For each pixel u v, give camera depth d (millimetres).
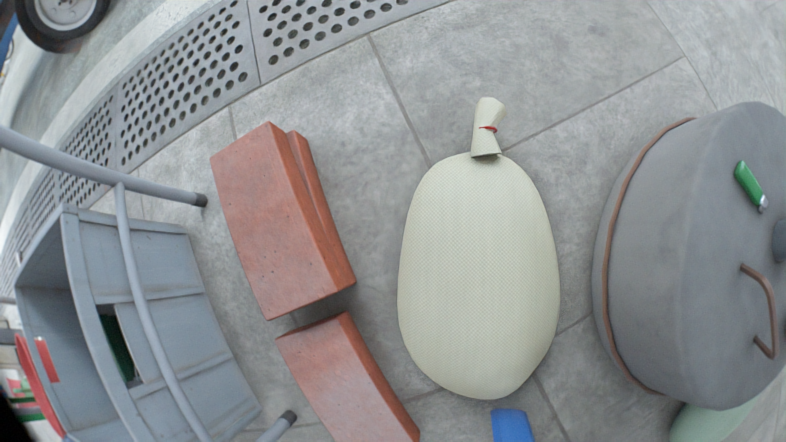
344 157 478
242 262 332
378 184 465
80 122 520
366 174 470
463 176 398
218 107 508
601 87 504
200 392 262
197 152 484
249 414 313
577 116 491
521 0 557
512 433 303
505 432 306
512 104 497
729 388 177
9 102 633
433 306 345
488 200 382
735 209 241
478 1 556
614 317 333
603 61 519
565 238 438
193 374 270
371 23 546
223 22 567
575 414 352
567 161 470
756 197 232
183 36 572
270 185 359
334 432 310
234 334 395
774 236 223
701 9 569
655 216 304
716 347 199
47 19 396
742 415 228
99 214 248
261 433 338
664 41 535
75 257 173
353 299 419
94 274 197
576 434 339
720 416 238
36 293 193
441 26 540
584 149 475
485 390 314
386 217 452
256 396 363
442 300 342
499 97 500
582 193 456
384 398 333
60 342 200
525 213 386
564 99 498
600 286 374
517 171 417
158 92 558
